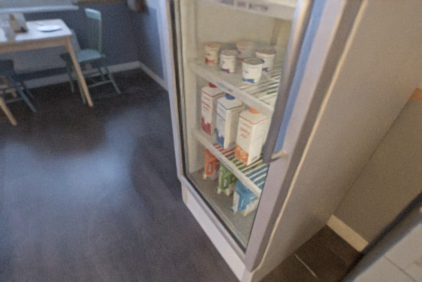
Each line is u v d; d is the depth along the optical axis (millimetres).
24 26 2035
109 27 2905
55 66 2731
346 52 364
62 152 1829
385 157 954
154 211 1402
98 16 2273
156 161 1762
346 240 1265
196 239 1261
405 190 934
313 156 544
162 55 2522
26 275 1102
